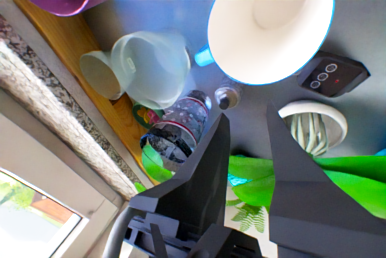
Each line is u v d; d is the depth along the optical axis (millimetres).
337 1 179
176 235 80
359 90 223
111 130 415
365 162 175
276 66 162
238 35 191
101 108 364
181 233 82
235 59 179
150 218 97
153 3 251
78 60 316
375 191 157
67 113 304
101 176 533
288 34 186
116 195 607
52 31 279
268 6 198
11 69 271
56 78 279
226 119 122
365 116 241
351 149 283
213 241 61
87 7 208
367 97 225
